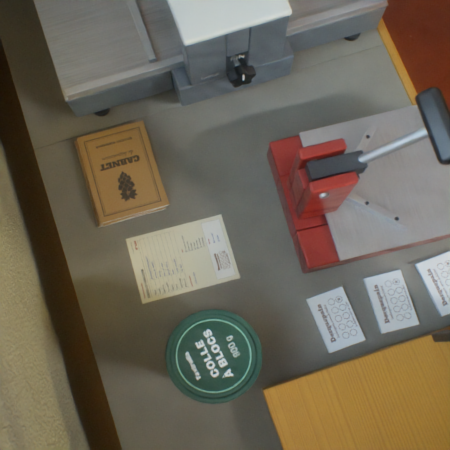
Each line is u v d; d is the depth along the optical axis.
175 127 0.913
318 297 0.843
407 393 0.774
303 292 0.851
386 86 0.923
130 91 0.876
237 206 0.882
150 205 0.873
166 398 0.821
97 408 0.976
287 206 0.822
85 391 0.938
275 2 0.735
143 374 0.829
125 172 0.886
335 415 0.769
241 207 0.882
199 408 0.817
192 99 0.890
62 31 0.868
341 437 0.763
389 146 0.657
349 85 0.924
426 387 0.775
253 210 0.881
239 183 0.891
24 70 0.940
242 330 0.736
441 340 0.758
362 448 0.759
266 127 0.910
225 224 0.876
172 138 0.909
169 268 0.862
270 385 0.807
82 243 0.874
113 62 0.855
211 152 0.903
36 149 0.909
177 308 0.849
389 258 0.860
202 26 0.729
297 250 0.838
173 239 0.872
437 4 1.936
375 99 0.918
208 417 0.814
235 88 0.901
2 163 0.917
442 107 0.618
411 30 1.916
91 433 0.890
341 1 0.871
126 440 0.809
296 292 0.852
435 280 0.845
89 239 0.875
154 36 0.863
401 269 0.856
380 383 0.777
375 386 0.777
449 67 1.884
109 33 0.865
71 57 0.858
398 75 0.928
